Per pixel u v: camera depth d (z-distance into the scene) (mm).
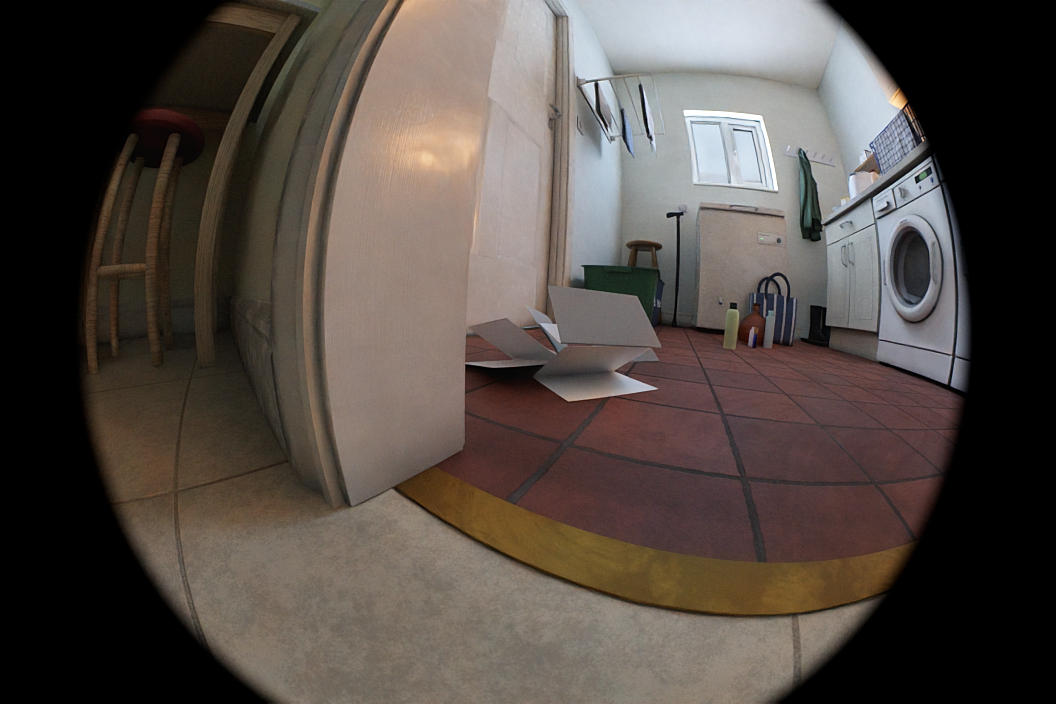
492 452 210
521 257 1046
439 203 160
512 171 922
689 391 381
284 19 162
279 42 190
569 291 426
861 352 805
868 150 634
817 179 1288
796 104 1183
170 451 83
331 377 114
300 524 96
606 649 56
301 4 155
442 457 187
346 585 72
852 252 836
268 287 188
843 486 100
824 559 54
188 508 57
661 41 1402
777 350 908
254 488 104
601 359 418
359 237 119
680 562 93
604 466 194
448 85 141
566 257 1216
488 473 180
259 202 267
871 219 588
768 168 1607
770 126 1426
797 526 89
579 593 86
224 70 193
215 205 236
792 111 1238
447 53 130
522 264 1045
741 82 1443
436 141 147
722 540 102
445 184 161
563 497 158
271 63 207
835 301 1082
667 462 194
